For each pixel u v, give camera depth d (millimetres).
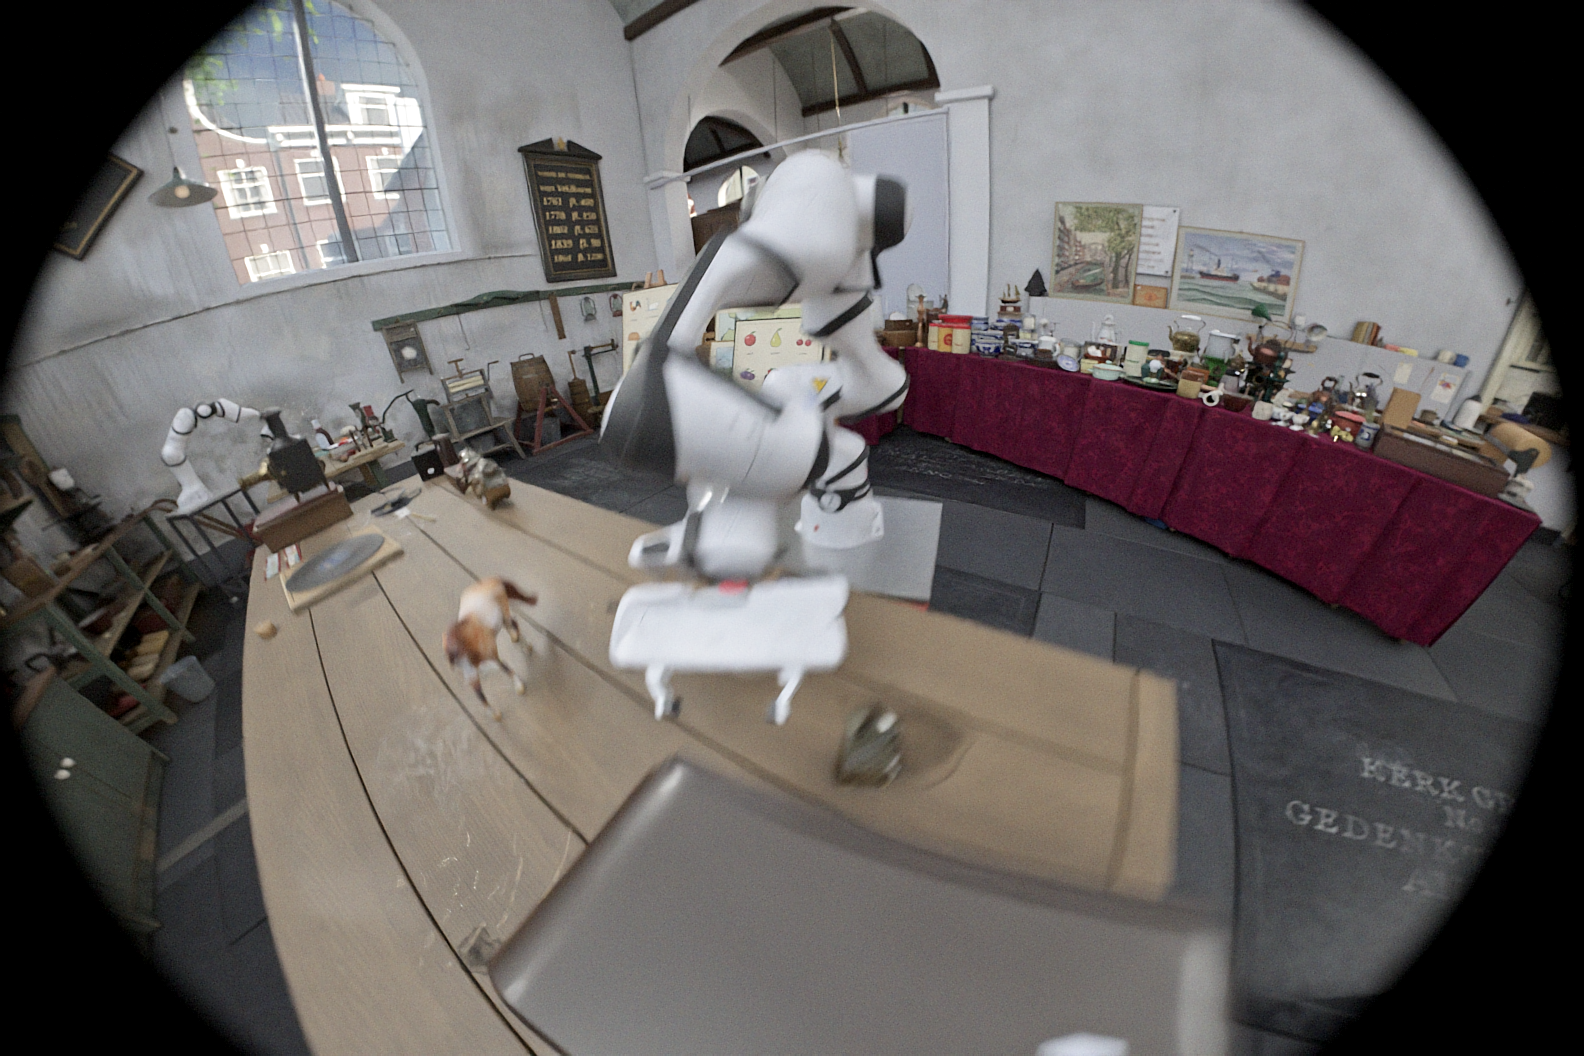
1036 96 2001
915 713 406
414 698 440
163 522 1705
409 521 931
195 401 1730
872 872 143
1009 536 1968
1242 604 1347
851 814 319
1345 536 1088
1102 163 2078
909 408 3328
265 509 2317
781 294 374
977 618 1506
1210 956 85
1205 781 809
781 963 113
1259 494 1371
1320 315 1762
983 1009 90
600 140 3421
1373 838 510
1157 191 1991
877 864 145
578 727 412
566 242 3676
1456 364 1240
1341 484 1059
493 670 486
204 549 1974
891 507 1000
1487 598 966
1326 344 1770
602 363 4614
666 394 286
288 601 605
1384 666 906
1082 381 1991
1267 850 604
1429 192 927
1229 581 1480
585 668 489
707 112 4227
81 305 964
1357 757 697
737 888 140
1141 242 2246
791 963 113
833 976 108
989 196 2636
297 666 480
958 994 96
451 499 1031
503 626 563
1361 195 1211
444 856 275
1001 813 301
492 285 3300
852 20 3683
